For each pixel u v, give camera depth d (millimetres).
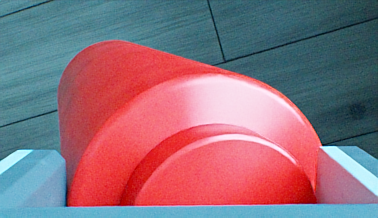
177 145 87
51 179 86
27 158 89
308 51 1121
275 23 1116
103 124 94
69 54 1175
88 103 120
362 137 1149
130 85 104
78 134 108
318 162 96
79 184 93
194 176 86
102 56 176
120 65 137
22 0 1160
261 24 1119
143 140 94
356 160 85
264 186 90
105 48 199
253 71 1142
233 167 88
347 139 1154
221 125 94
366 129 1145
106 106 102
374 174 76
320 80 1132
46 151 94
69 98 159
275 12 1111
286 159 90
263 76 1142
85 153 93
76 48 1171
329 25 1106
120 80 116
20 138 1231
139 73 113
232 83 97
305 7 1103
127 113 93
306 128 103
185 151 85
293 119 102
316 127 1155
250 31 1125
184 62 118
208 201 88
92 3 1146
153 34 1147
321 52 1119
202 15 1128
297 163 91
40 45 1178
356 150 92
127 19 1146
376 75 1118
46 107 1208
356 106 1136
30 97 1206
